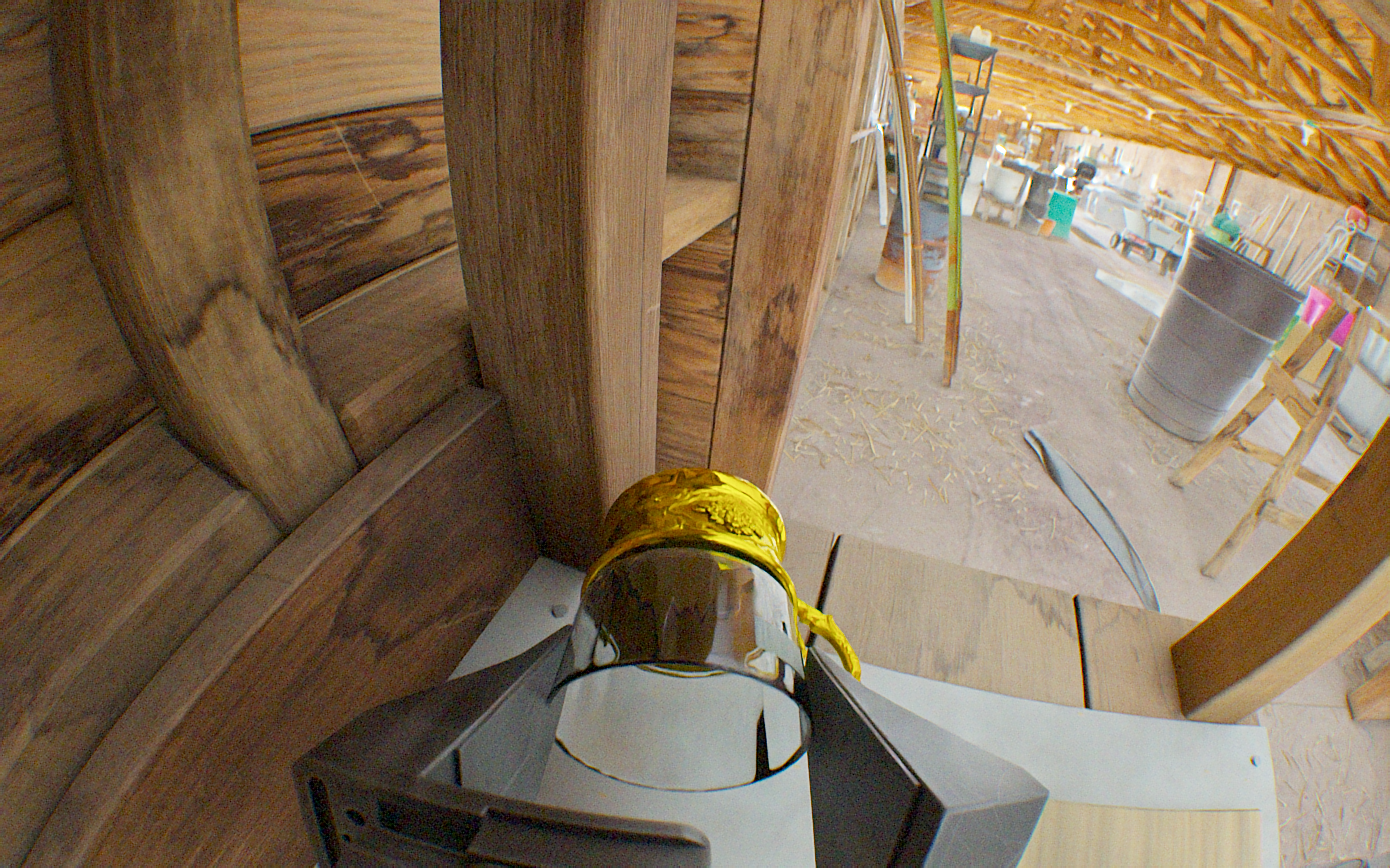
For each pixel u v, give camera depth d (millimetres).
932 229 2358
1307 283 3883
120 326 108
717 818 170
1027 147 14085
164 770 67
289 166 165
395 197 231
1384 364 1587
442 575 189
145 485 112
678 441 776
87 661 64
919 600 269
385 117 201
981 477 1450
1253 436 1840
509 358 190
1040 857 134
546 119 125
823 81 411
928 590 274
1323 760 506
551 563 273
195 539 103
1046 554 1202
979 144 6752
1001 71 6480
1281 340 2902
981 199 6484
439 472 174
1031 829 54
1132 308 3228
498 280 168
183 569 98
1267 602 160
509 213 149
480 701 80
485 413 192
